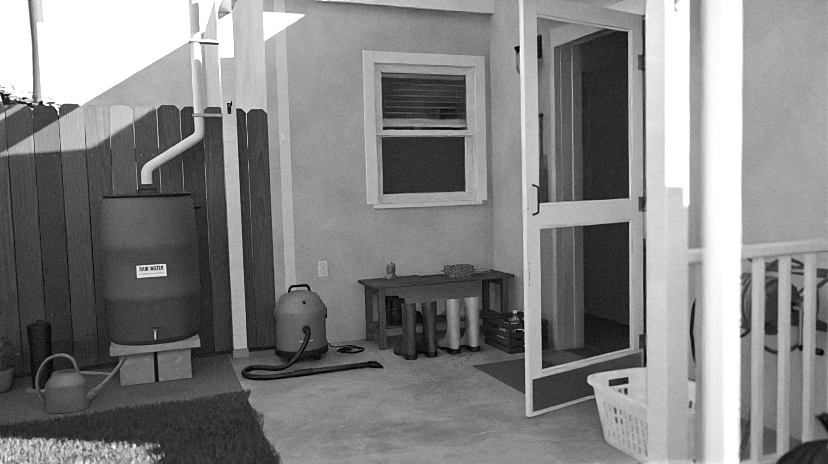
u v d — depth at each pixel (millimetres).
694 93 3309
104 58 8669
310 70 4732
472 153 5284
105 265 3931
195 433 3110
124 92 8778
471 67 5190
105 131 4272
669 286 2096
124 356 3578
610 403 2797
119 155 4309
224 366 4315
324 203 4822
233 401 3540
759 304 2284
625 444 2854
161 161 4214
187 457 2827
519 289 5004
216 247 4562
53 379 3477
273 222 4695
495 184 5269
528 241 3140
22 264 4142
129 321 3888
